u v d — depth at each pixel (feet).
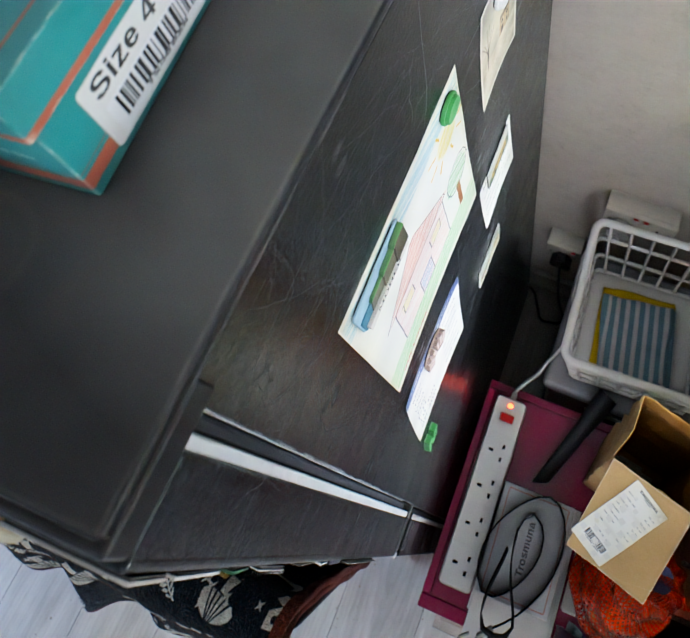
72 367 1.066
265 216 1.181
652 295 5.479
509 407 5.047
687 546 4.654
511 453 4.905
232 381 1.217
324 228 1.427
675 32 3.596
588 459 4.986
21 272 1.139
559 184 5.478
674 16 3.504
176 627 4.707
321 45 1.347
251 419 1.341
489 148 2.939
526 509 4.632
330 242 1.481
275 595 4.541
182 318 1.099
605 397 5.006
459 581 4.545
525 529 4.577
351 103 1.380
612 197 5.204
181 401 1.063
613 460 3.508
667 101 4.101
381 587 6.242
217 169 1.223
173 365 1.065
